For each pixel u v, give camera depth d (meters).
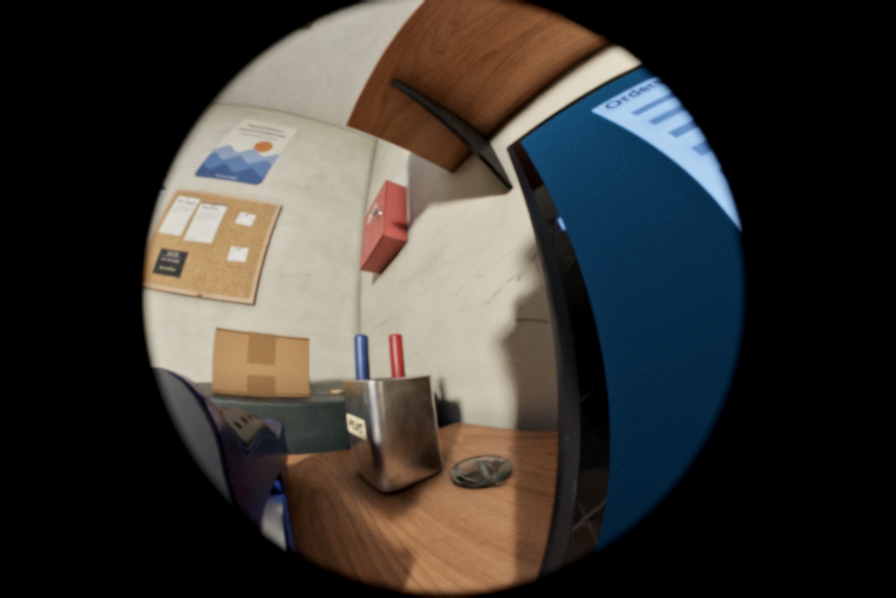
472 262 0.360
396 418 0.136
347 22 0.479
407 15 0.531
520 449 0.163
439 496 0.104
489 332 0.311
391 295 0.637
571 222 0.053
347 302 0.926
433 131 0.335
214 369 0.185
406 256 0.583
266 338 0.271
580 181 0.055
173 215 0.385
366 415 0.130
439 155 0.393
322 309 0.837
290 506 0.068
